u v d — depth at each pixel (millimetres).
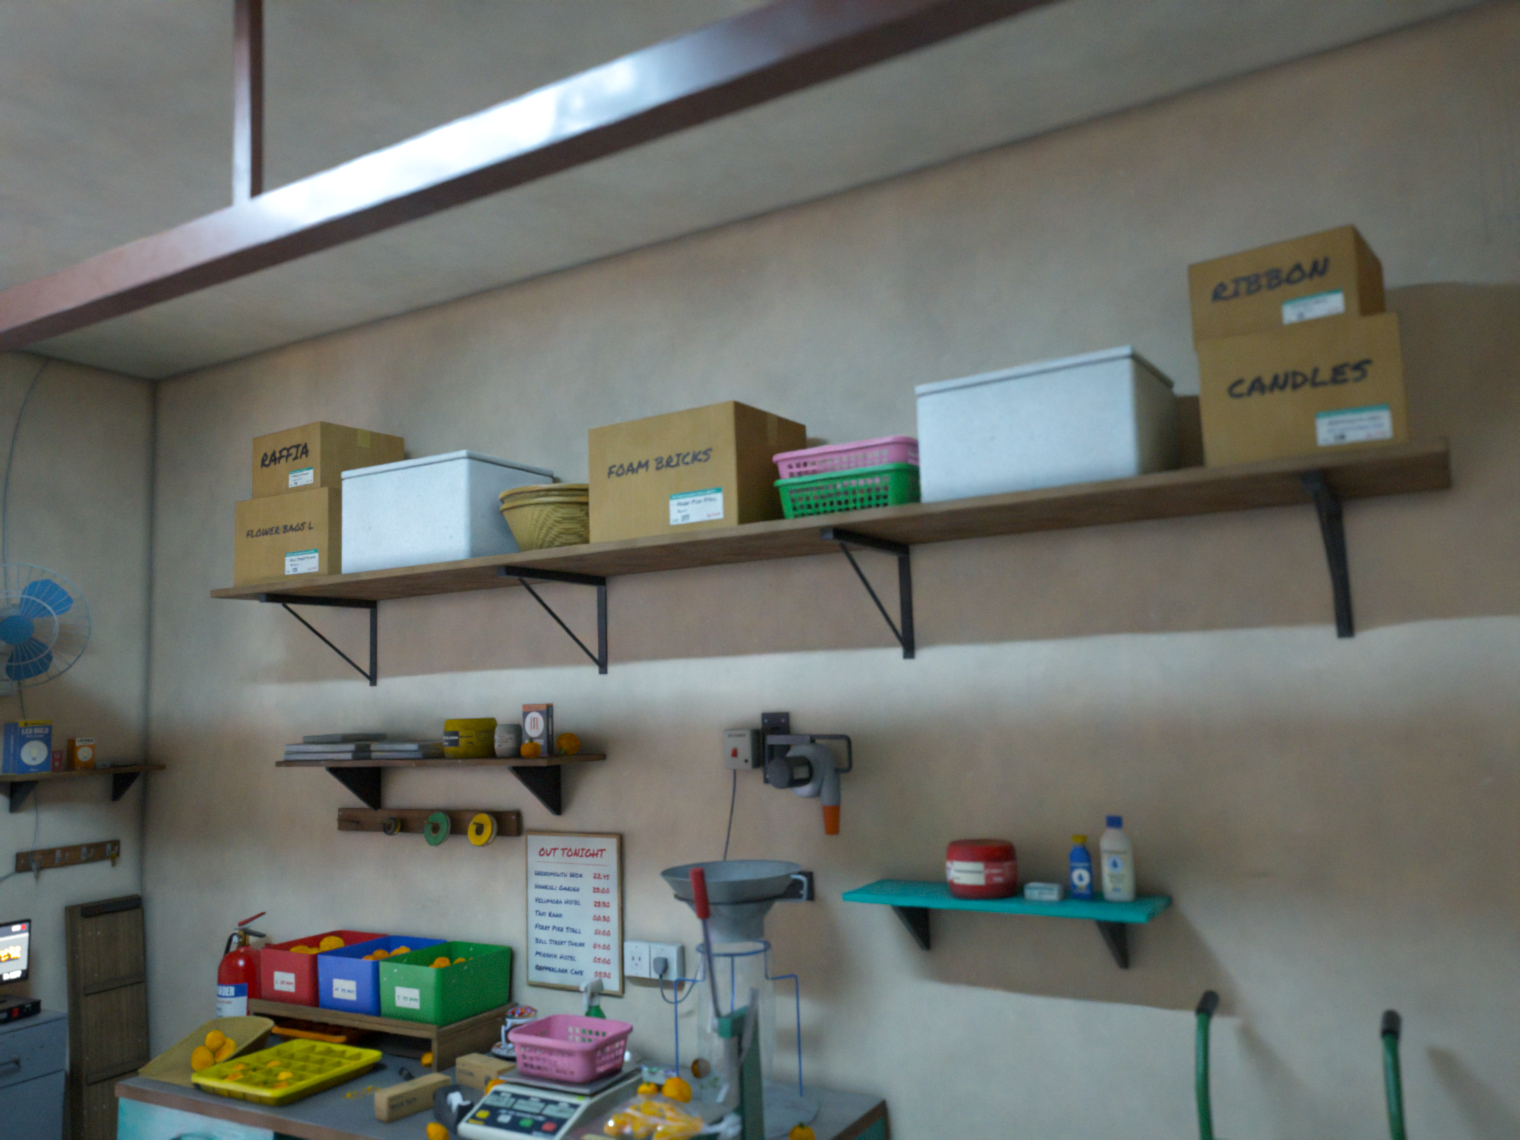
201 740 4184
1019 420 2313
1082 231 2674
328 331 3980
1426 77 2345
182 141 2654
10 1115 3567
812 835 2902
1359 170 2391
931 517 2394
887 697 2827
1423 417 2295
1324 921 2312
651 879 3140
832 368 2981
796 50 1397
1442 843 2223
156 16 2188
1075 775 2580
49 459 4146
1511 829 2171
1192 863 2443
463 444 3639
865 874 2820
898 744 2803
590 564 3001
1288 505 2400
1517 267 2239
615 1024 2747
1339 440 2025
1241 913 2388
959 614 2750
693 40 1479
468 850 3488
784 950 2916
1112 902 2399
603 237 3250
